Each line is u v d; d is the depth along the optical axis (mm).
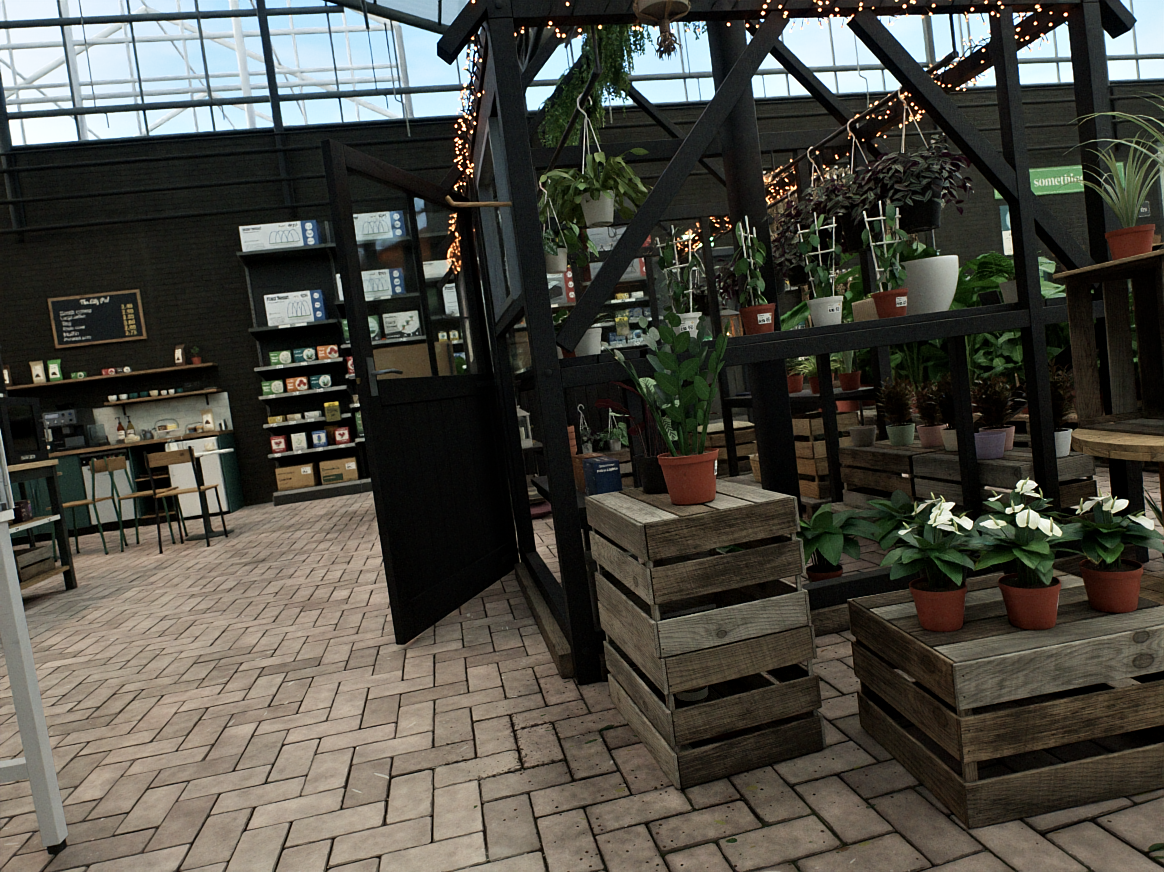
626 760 1686
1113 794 1304
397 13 8668
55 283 8070
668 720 1519
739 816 1418
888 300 2474
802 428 3972
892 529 2607
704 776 1542
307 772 1830
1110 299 2150
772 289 3382
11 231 7856
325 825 1575
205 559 5211
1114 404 2171
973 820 1281
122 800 1799
